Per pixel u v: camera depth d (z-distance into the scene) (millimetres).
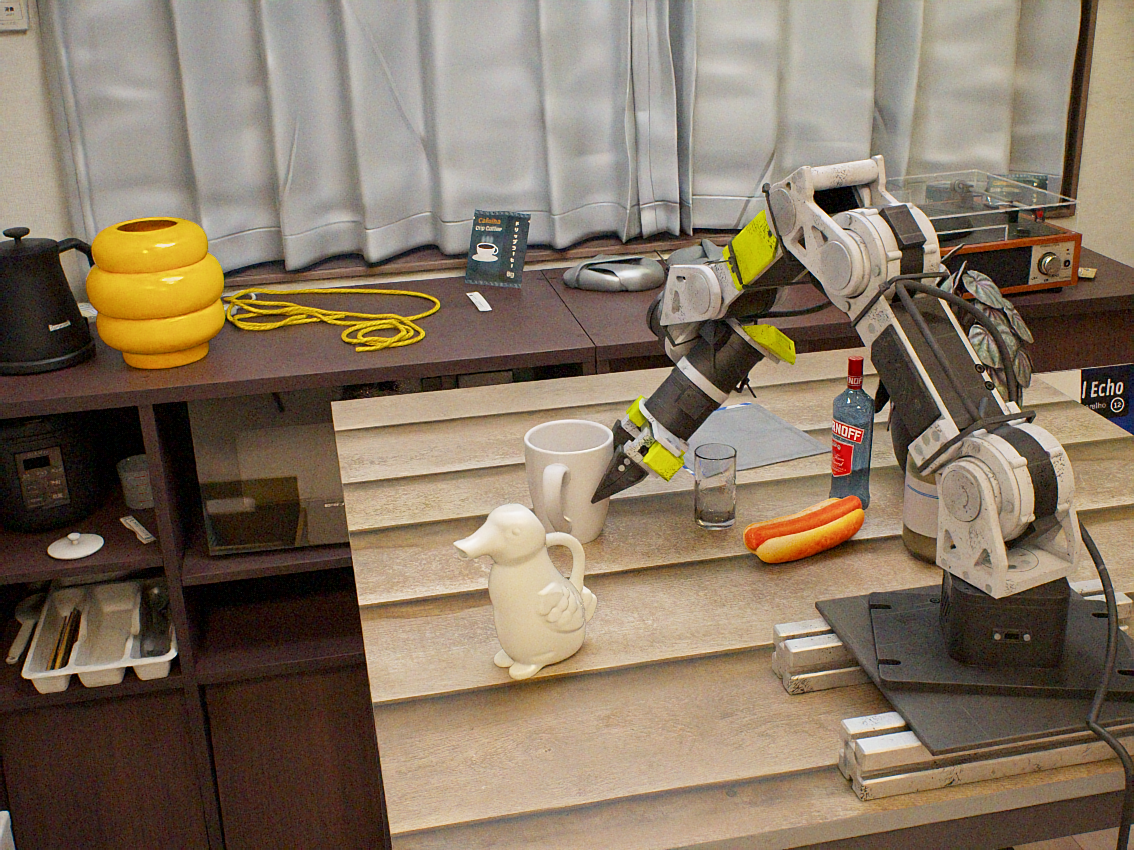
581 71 2182
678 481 1391
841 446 1285
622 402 1613
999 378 1274
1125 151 2413
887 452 1445
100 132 2035
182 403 2087
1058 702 915
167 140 2096
